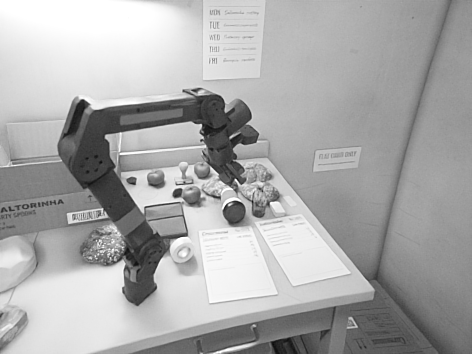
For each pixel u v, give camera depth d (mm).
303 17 1125
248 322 680
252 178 1095
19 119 1030
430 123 1333
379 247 1644
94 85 1043
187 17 1034
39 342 626
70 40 981
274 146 1291
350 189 1467
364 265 1667
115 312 671
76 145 497
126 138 1132
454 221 1280
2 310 655
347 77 1254
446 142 1277
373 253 1650
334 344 828
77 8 956
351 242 1589
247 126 788
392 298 1628
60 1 941
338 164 1396
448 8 1246
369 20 1189
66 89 1028
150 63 1058
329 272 767
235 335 745
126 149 1147
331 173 1409
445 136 1279
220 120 659
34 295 710
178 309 676
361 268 1669
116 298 698
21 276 739
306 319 782
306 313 775
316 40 1168
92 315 666
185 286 724
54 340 627
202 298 698
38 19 945
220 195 1007
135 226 620
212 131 685
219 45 1088
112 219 590
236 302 692
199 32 1059
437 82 1294
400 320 1454
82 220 899
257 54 1132
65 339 628
